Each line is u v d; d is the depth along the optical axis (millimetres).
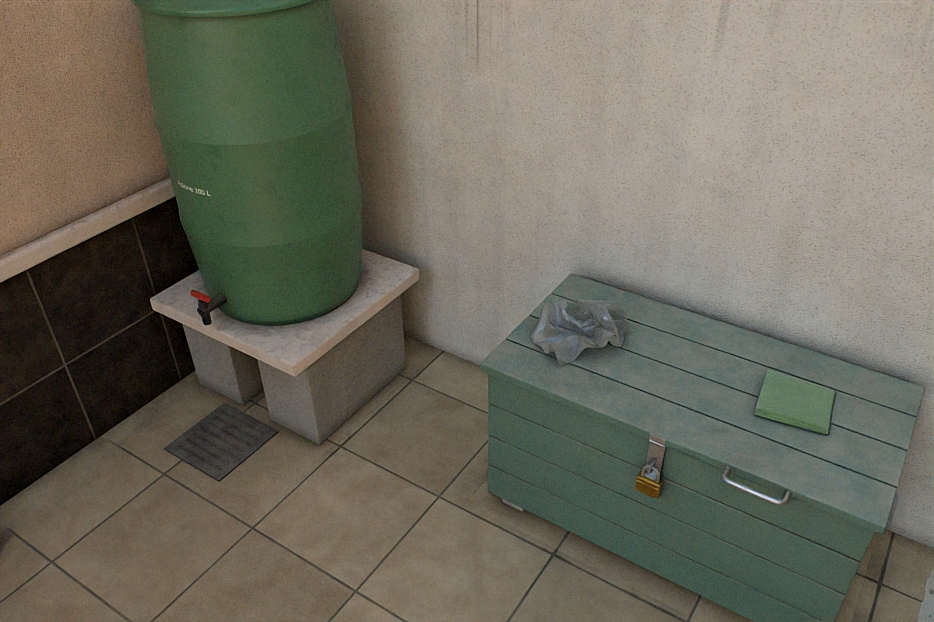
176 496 2014
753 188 1649
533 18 1733
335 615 1730
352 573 1817
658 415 1566
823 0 1401
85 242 1964
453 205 2148
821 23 1421
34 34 1708
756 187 1644
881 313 1631
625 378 1659
